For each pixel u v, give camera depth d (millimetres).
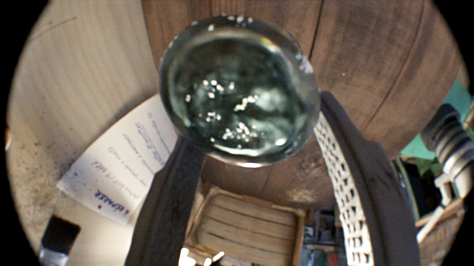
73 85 101
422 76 94
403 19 65
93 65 122
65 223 75
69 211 103
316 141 267
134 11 143
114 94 175
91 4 70
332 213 2661
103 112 162
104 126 169
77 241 103
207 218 613
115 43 142
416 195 671
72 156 117
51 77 65
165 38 193
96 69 129
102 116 162
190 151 63
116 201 206
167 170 53
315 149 284
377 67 129
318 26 129
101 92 150
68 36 65
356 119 199
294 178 394
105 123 170
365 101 171
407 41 80
